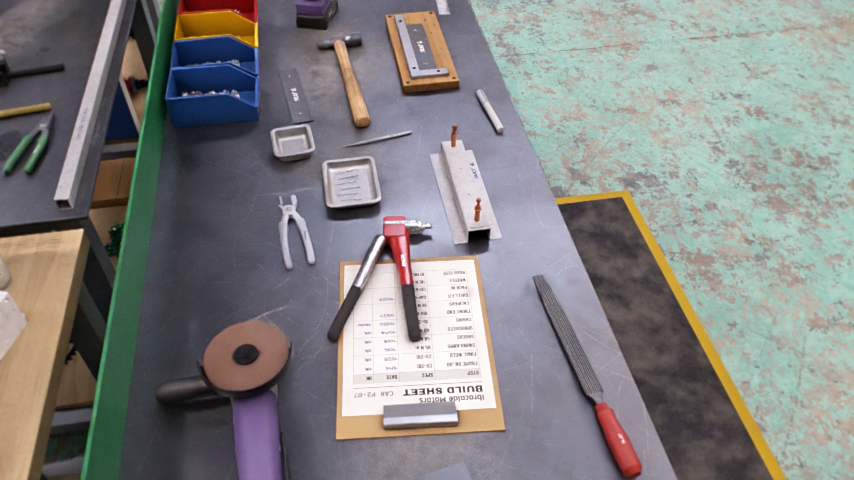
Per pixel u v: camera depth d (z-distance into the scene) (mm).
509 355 1038
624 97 3018
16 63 1574
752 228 2476
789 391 2023
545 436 948
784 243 2426
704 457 1872
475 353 1036
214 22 1609
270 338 970
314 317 1086
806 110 2955
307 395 991
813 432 1934
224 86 1477
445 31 1670
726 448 1890
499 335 1062
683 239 2439
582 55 3247
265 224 1225
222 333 976
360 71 1553
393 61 1581
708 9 3541
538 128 2869
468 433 951
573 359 1020
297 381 1007
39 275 1144
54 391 1020
